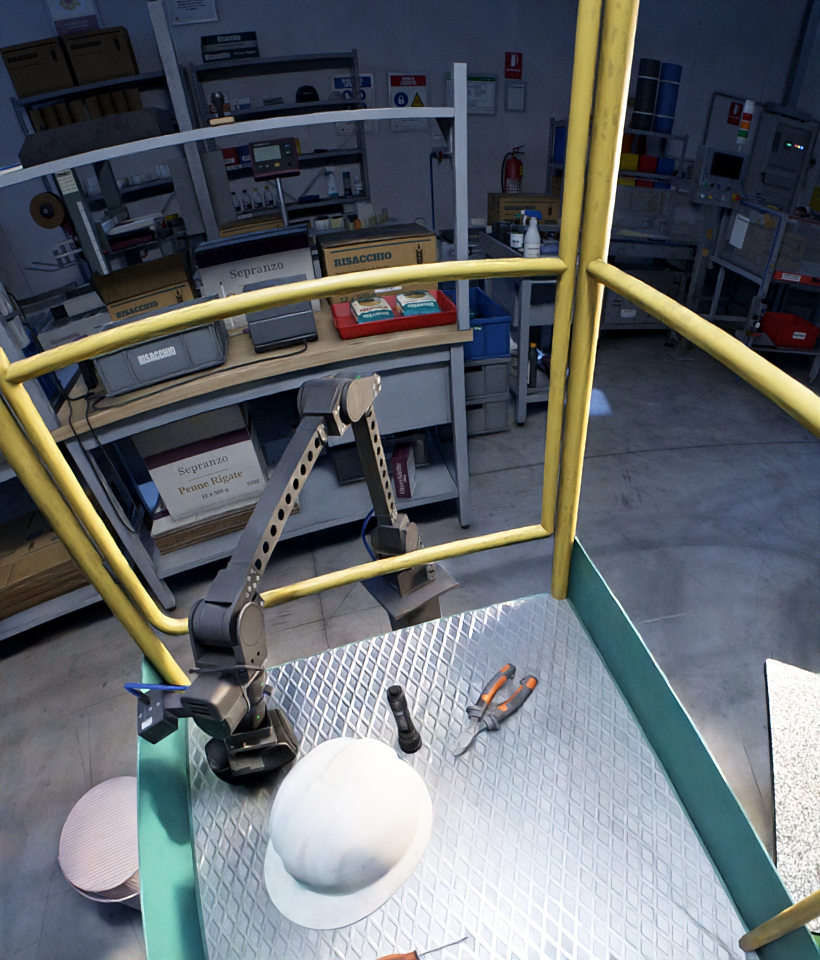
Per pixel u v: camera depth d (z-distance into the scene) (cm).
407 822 71.0
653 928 73.4
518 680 92.0
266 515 60.7
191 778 77.2
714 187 244.2
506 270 49.5
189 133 74.5
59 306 188.1
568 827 79.7
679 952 72.0
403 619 124.9
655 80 244.4
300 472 64.5
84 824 111.0
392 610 117.3
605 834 79.7
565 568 95.4
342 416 68.5
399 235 143.1
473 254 260.8
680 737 77.9
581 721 89.0
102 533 53.7
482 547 84.6
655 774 85.4
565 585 99.4
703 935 73.4
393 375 157.6
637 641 81.3
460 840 77.2
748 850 68.9
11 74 150.4
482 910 72.5
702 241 278.3
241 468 170.1
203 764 78.6
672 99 258.5
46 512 47.1
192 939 63.1
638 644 81.3
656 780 84.9
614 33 30.4
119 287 117.9
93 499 174.7
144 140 71.3
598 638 95.6
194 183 203.4
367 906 69.9
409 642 94.1
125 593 62.7
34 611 160.4
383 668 90.9
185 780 76.8
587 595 94.0
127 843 110.5
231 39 198.5
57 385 126.8
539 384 264.0
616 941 72.1
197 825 73.6
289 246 135.3
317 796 63.4
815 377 351.9
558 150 282.0
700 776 75.7
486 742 85.5
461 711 87.9
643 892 75.9
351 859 64.6
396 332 146.7
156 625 68.3
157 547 183.4
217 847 72.4
